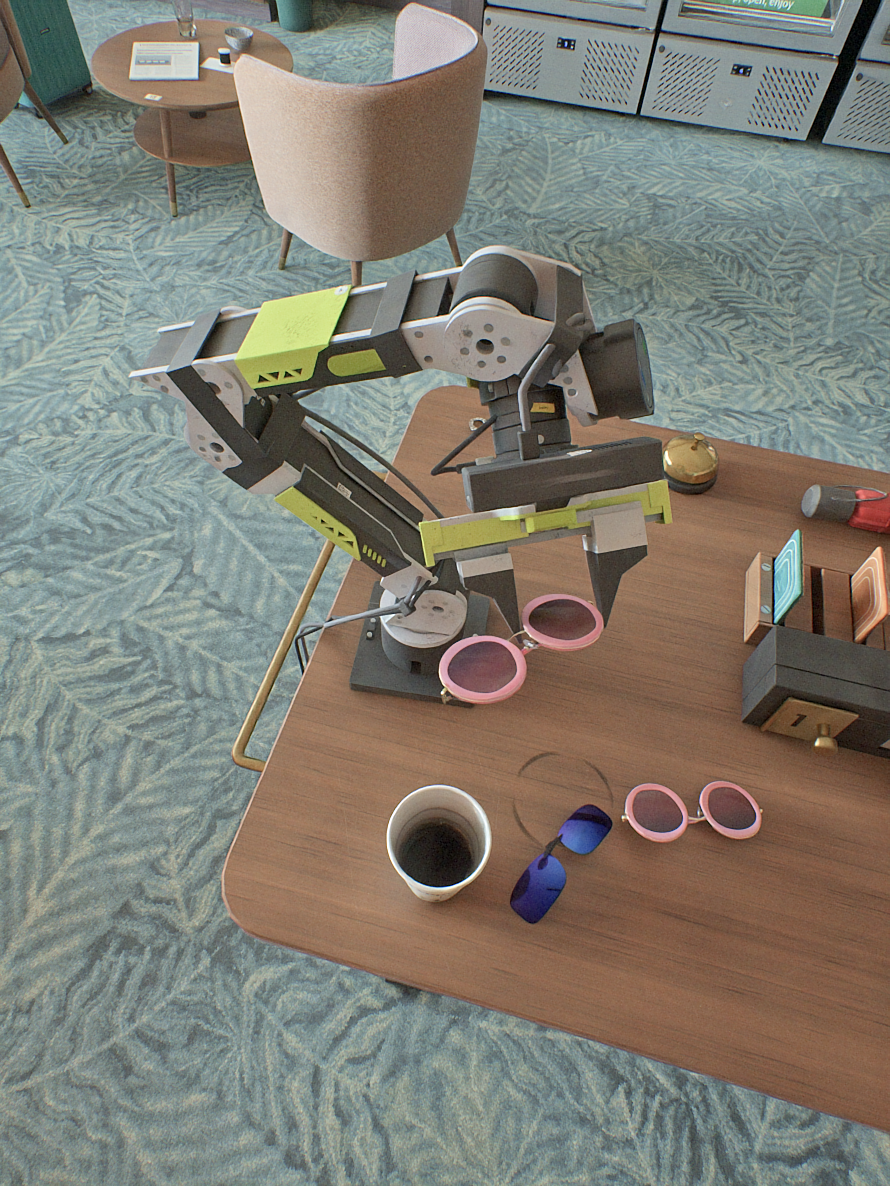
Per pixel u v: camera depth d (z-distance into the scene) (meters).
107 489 2.149
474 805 0.657
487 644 0.539
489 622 0.890
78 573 1.979
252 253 2.847
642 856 0.742
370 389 2.447
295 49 3.878
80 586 1.956
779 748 0.816
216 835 1.611
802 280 2.917
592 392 0.500
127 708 1.768
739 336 2.700
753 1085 0.640
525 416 0.459
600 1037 0.653
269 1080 1.371
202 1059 1.384
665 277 2.889
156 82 2.655
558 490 0.462
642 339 0.511
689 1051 0.651
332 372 0.513
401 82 2.042
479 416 1.093
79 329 2.543
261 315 0.546
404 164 2.199
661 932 0.704
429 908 0.705
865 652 0.783
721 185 3.305
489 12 3.361
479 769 0.785
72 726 1.737
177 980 1.454
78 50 3.322
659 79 3.400
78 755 1.698
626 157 3.410
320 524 0.656
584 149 3.435
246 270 2.784
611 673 0.858
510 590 0.546
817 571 0.911
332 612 0.887
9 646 1.847
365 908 0.702
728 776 0.794
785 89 3.318
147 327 2.568
